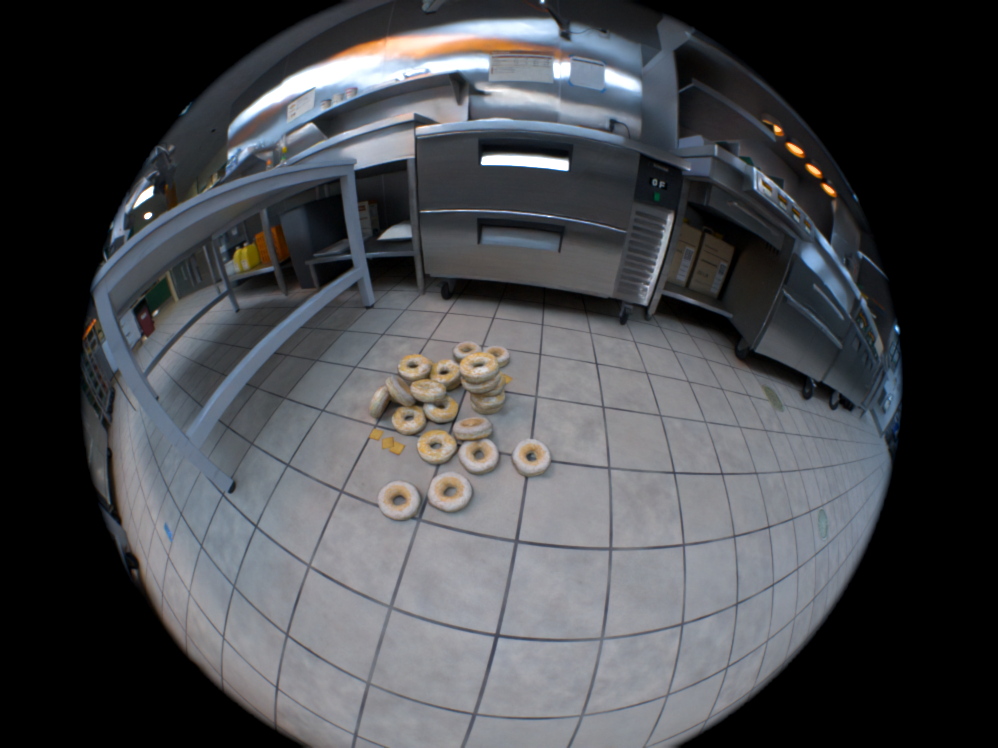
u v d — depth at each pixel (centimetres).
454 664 25.4
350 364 82.7
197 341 102.6
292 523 41.8
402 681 20.8
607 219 71.2
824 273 32.5
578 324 105.1
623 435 64.2
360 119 95.8
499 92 83.7
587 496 52.0
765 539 32.7
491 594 37.0
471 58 62.3
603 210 69.3
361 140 66.0
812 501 32.0
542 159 62.4
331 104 81.4
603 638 28.1
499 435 64.2
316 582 33.3
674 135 51.1
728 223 82.6
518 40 46.3
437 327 99.9
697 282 103.3
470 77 75.5
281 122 80.3
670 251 85.5
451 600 35.7
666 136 57.4
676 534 42.4
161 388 65.4
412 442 61.7
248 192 31.3
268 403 67.4
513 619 33.1
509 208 76.5
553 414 69.5
